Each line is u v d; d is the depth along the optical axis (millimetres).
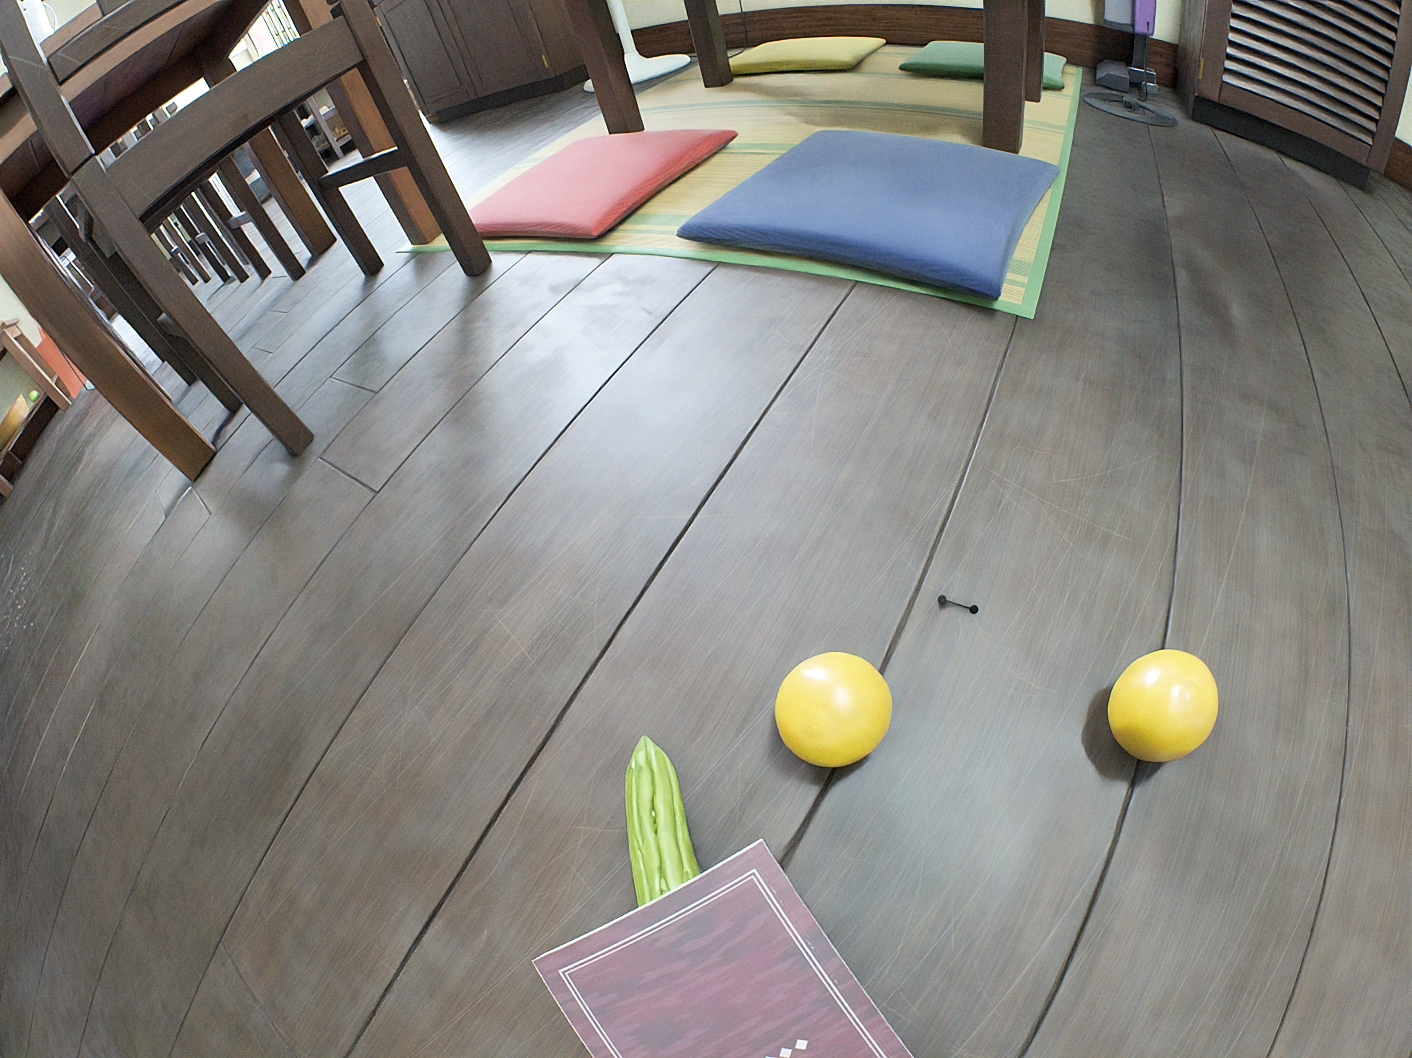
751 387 498
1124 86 895
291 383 760
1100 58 1011
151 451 846
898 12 1207
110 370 504
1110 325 463
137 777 396
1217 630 293
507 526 466
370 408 635
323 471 585
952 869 265
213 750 398
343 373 716
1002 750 294
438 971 275
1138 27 784
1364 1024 111
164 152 324
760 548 404
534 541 450
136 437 947
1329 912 171
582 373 562
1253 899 199
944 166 599
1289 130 620
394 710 388
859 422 451
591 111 1303
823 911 268
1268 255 494
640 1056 198
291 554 517
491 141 1387
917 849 276
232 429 742
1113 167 660
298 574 497
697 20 1033
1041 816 268
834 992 210
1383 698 222
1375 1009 113
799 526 408
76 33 198
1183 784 252
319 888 313
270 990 266
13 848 358
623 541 432
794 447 449
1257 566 306
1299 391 374
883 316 522
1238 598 300
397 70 509
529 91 1712
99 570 659
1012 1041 203
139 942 285
